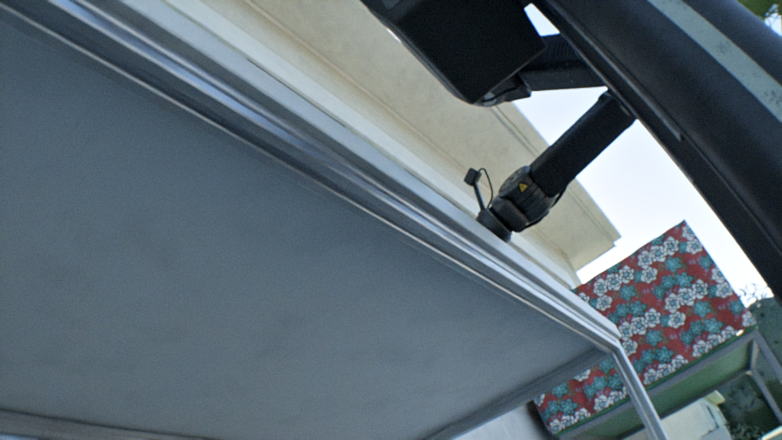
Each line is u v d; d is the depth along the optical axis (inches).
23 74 11.84
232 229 19.14
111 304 20.55
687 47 13.85
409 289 26.34
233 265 20.85
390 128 111.41
